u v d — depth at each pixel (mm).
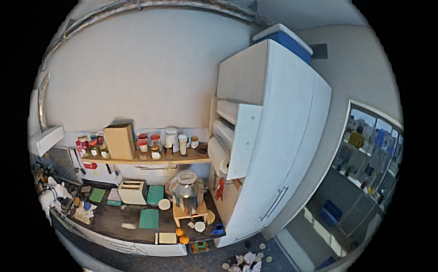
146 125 803
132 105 709
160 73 699
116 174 785
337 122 535
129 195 728
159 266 633
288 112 429
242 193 541
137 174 913
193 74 778
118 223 524
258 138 427
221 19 642
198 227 654
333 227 854
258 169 498
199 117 921
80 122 536
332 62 464
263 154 468
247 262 788
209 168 1143
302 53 559
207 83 837
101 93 567
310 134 575
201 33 661
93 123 609
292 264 594
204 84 833
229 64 626
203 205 765
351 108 1091
